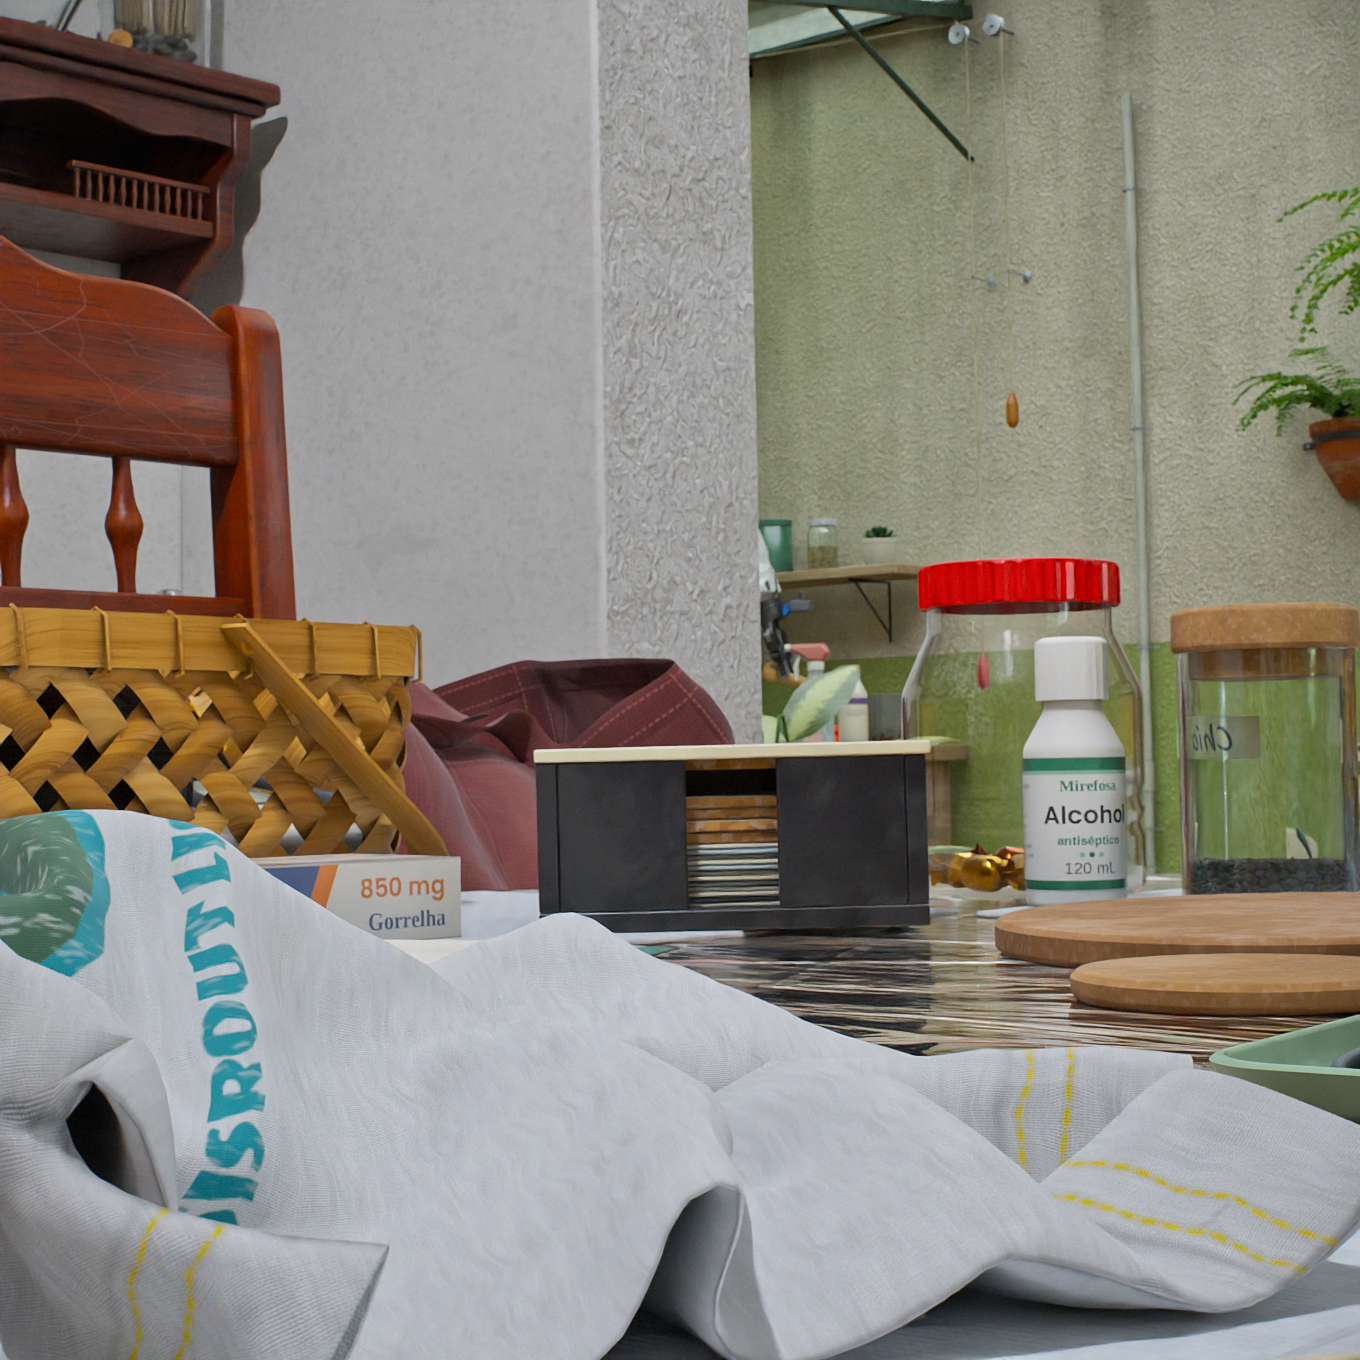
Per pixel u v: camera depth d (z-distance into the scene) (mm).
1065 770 952
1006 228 4918
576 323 1889
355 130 2079
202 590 2213
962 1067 306
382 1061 315
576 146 1894
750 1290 249
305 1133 290
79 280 1204
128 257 2166
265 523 1272
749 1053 359
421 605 2006
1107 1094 304
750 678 1996
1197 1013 571
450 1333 244
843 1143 272
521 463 1928
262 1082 288
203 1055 290
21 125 2104
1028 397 4966
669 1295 249
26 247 2112
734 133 2011
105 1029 230
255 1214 280
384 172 2051
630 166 1908
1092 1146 280
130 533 1215
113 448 1211
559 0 1910
